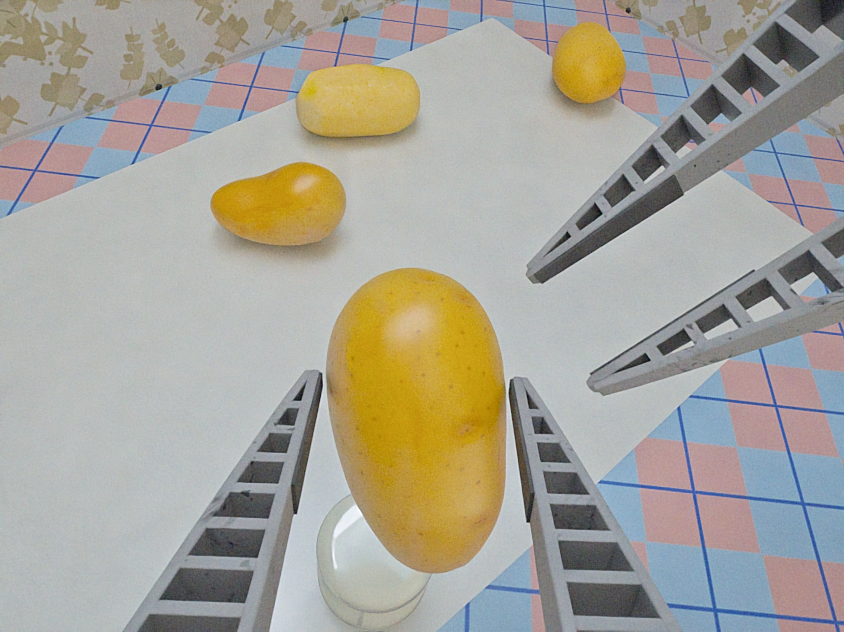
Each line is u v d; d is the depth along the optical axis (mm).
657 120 673
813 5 198
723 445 461
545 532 155
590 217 213
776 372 502
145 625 133
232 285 502
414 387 189
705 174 201
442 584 389
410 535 201
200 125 605
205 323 480
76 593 368
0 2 493
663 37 767
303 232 494
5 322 465
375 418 192
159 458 418
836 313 164
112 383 445
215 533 155
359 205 563
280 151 594
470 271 532
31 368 446
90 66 570
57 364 450
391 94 578
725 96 195
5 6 497
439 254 539
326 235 510
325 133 584
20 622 358
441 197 578
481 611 383
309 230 494
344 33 712
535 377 479
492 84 681
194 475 414
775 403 486
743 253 572
